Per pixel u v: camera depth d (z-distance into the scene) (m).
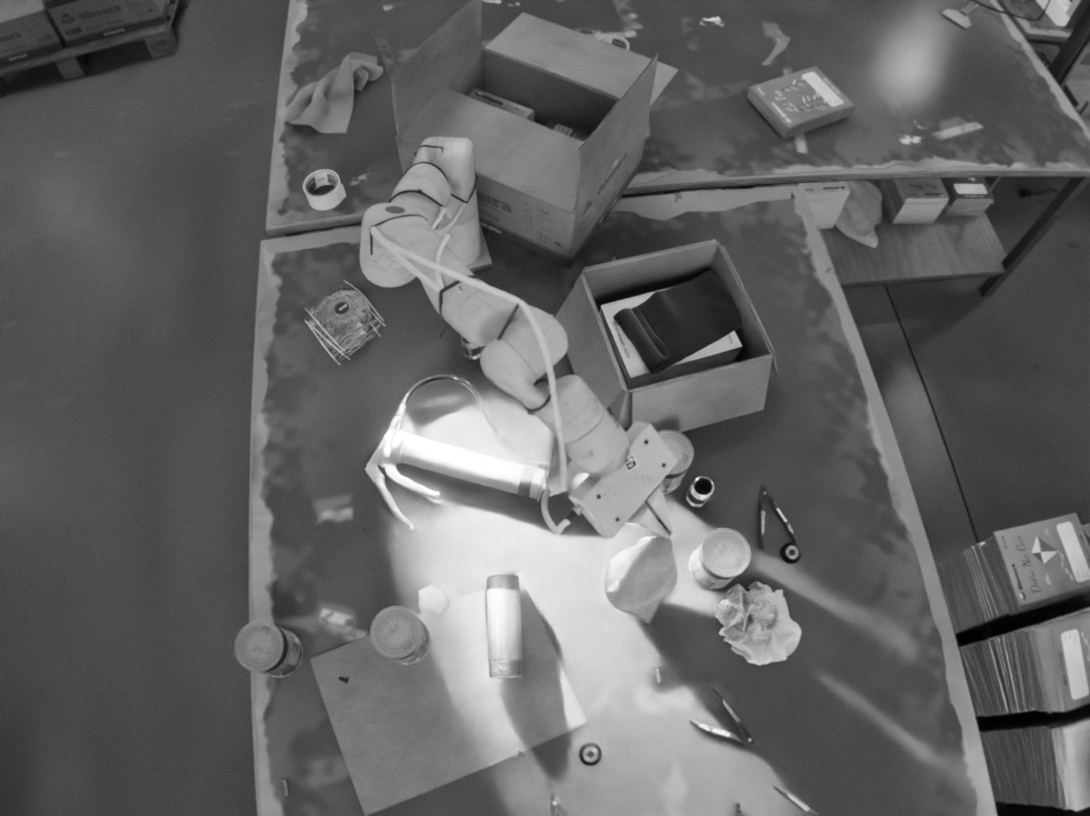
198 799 1.829
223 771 1.865
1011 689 1.390
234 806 1.826
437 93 1.611
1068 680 1.229
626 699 1.261
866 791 1.184
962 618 1.573
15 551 2.115
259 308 1.602
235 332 2.456
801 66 1.961
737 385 1.383
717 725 1.241
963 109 1.914
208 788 1.843
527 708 1.251
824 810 1.173
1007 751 1.402
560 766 1.213
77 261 2.600
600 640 1.306
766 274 1.644
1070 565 1.394
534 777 1.205
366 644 1.295
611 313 1.468
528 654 1.291
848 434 1.477
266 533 1.385
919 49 2.026
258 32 3.162
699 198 1.738
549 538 1.386
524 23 1.741
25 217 2.707
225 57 3.089
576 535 1.388
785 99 1.833
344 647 1.292
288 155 1.800
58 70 3.119
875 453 1.459
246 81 3.009
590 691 1.268
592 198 1.529
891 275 2.356
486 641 1.300
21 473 2.229
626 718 1.248
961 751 1.206
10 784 1.808
